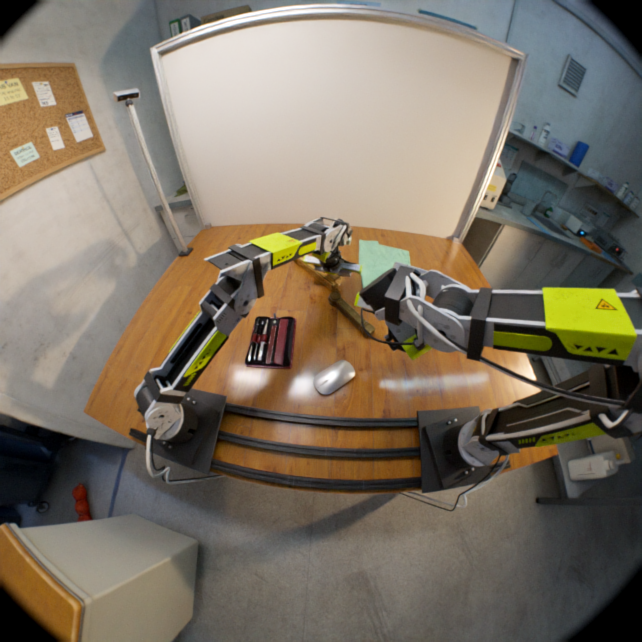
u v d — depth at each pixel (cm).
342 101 54.1
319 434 40.8
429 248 87.5
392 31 30.5
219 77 45.7
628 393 5.7
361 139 65.4
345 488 31.7
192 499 74.8
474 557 47.8
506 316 14.4
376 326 59.3
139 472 78.6
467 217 82.2
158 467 83.0
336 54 40.0
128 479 74.1
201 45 34.3
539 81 47.3
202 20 41.6
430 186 75.8
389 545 61.6
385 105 53.0
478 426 25.8
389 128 60.0
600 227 105.3
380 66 41.5
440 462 31.7
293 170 78.7
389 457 36.8
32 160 26.4
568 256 94.4
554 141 69.6
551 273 114.3
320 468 36.0
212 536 63.2
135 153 77.2
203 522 67.5
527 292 14.6
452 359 51.2
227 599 41.1
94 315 71.9
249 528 68.6
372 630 30.9
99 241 70.4
